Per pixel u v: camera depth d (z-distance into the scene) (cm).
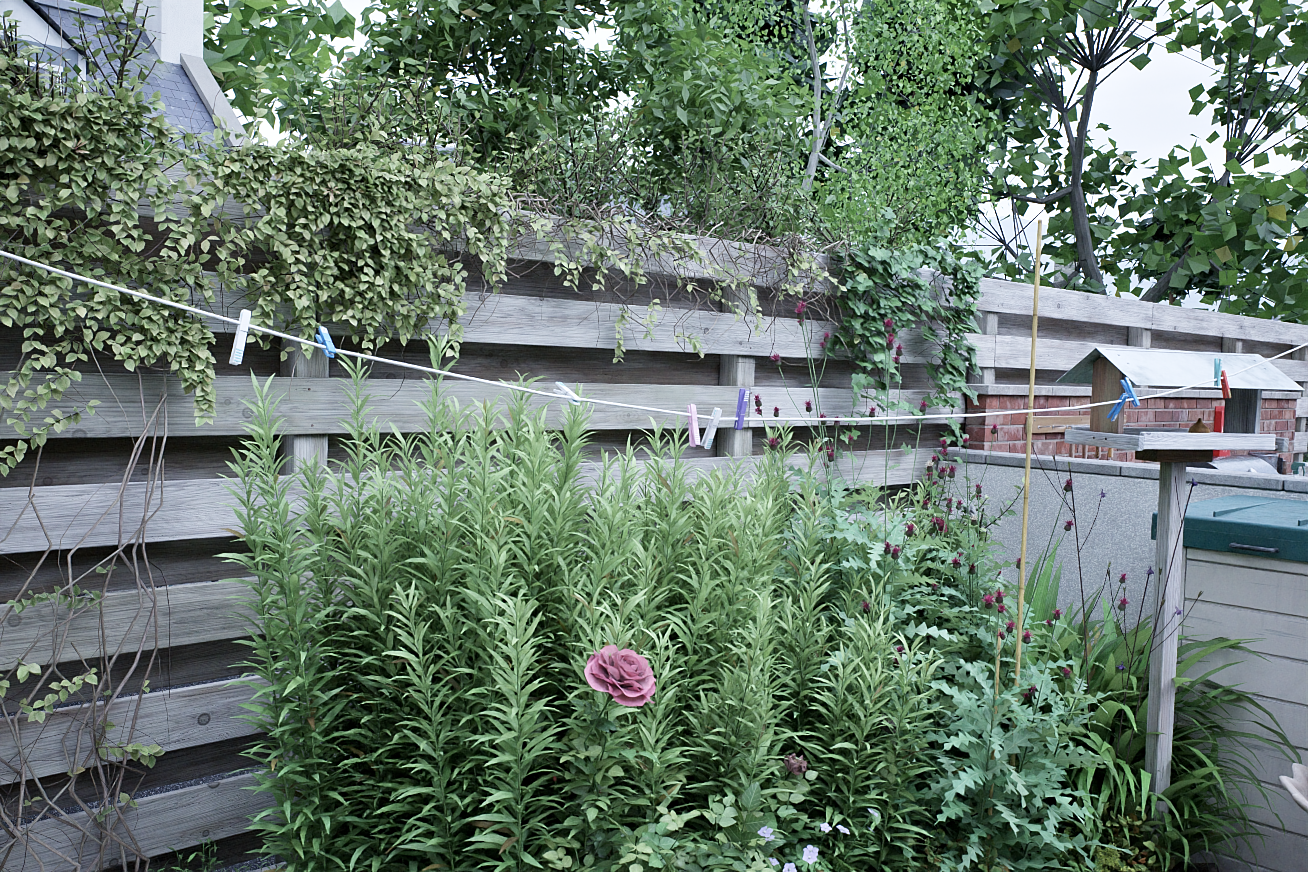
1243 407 339.5
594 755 229.8
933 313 490.1
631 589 261.3
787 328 441.8
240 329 151.7
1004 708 287.7
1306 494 410.2
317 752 245.2
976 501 504.9
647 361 408.5
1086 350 611.0
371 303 300.1
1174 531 332.6
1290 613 346.2
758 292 446.6
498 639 233.3
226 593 295.9
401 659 243.6
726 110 976.4
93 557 284.2
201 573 303.0
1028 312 566.6
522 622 220.1
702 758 262.6
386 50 1096.0
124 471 287.9
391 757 255.4
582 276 363.8
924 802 316.6
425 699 246.9
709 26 1203.7
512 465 239.8
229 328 292.0
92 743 270.2
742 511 270.7
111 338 283.8
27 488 262.2
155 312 266.2
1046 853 311.5
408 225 325.5
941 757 317.7
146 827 285.7
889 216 451.2
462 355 354.7
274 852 246.8
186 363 270.9
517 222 344.9
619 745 248.9
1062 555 476.5
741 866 229.6
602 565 254.0
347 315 292.5
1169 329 681.2
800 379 467.6
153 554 294.2
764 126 1097.5
